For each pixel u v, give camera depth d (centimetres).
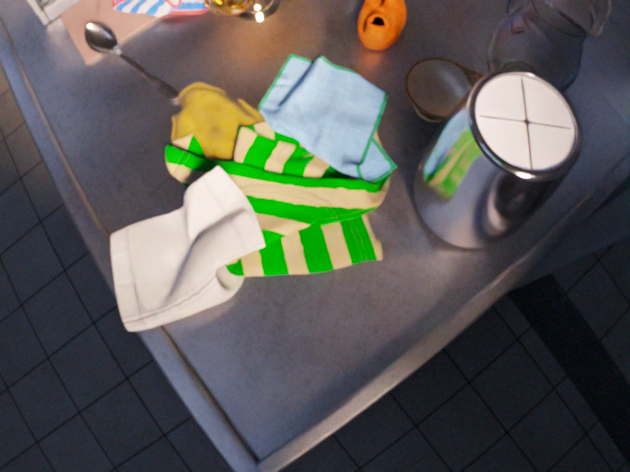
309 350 54.2
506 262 57.2
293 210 56.9
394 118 62.0
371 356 54.1
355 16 66.4
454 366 137.9
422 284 56.3
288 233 55.7
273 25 65.7
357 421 133.5
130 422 131.7
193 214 54.3
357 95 62.4
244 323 54.8
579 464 129.3
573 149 39.4
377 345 54.4
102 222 57.7
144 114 61.7
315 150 58.9
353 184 55.8
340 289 56.0
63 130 61.1
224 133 60.9
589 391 135.3
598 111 63.3
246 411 52.2
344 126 60.3
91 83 63.1
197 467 128.8
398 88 63.2
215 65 63.8
